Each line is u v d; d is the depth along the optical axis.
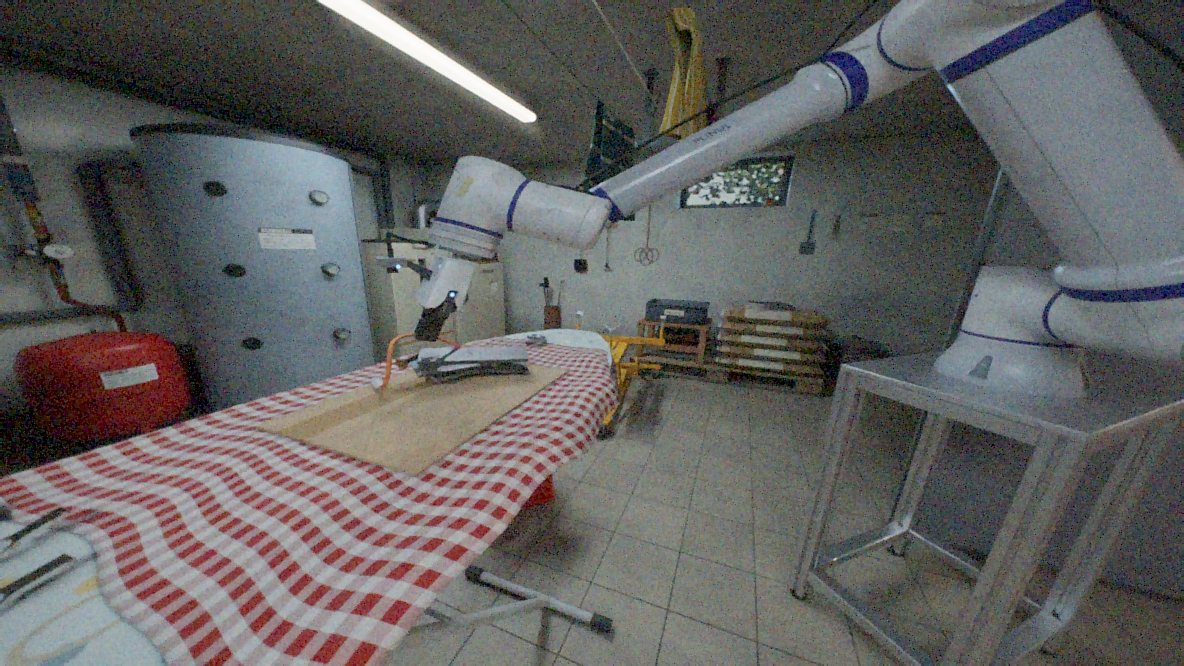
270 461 0.367
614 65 1.604
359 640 0.202
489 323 3.273
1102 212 0.447
